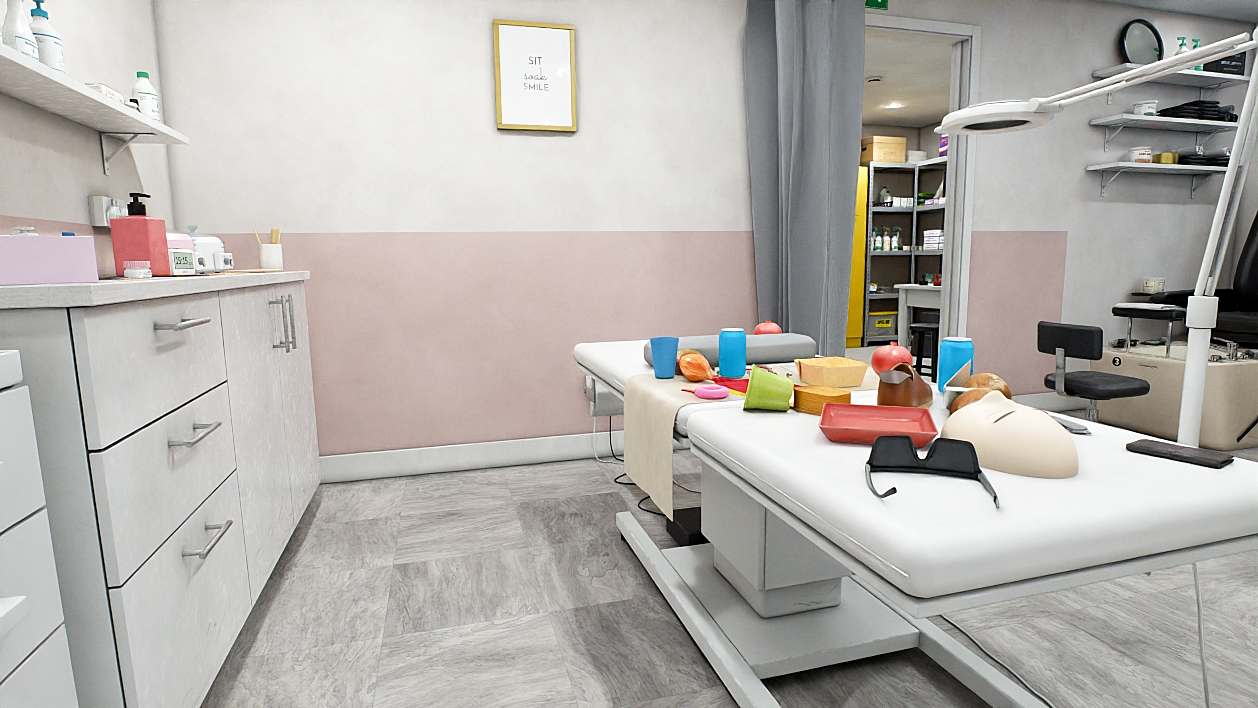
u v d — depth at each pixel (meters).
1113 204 3.806
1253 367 3.016
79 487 0.935
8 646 0.770
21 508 0.812
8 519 0.786
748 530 1.552
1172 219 3.950
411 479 2.853
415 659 1.550
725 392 1.423
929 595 0.703
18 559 0.800
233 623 1.446
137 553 1.025
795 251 2.874
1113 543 0.761
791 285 2.895
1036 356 3.794
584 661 1.535
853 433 1.055
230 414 1.515
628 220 3.031
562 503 2.546
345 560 2.077
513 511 2.471
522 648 1.590
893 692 1.403
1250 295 3.651
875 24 3.226
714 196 3.129
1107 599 1.759
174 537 1.167
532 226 2.917
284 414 2.023
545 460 3.058
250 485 1.635
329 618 1.734
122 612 0.973
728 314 3.229
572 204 2.952
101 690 0.977
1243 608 1.693
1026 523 0.746
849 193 2.834
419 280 2.816
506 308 2.932
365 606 1.794
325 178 2.665
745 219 3.188
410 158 2.743
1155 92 3.785
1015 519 0.752
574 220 2.964
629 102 2.960
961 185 3.507
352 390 2.801
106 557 0.957
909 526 0.739
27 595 0.812
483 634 1.653
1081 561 0.753
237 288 1.620
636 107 2.972
